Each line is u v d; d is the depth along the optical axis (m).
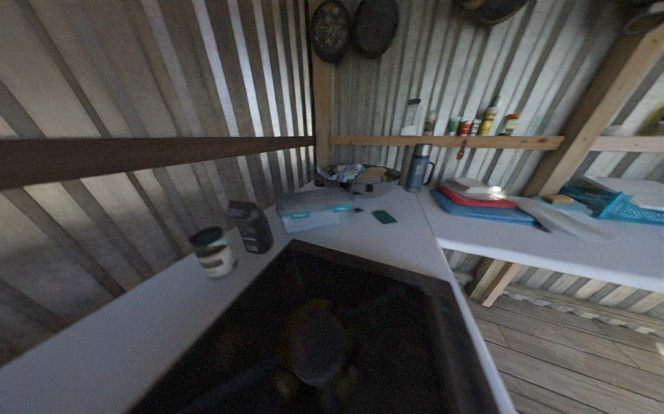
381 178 0.957
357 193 0.686
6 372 0.219
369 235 0.518
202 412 0.132
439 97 0.840
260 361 0.161
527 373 0.807
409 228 0.557
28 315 0.266
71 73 0.271
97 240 0.324
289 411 0.131
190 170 0.442
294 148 0.924
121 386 0.207
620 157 0.712
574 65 0.647
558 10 0.612
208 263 0.324
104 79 0.302
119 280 0.361
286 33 0.721
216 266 0.334
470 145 0.832
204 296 0.322
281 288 0.238
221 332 0.185
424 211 0.681
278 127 0.767
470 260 1.148
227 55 0.491
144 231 0.372
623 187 0.638
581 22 0.592
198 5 0.416
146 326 0.272
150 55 0.355
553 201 0.683
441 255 0.433
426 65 0.792
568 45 0.623
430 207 0.718
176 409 0.133
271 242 0.460
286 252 0.311
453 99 0.810
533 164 0.808
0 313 0.247
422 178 0.853
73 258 0.289
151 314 0.290
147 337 0.257
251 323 0.194
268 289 0.237
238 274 0.373
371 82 0.922
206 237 0.318
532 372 0.810
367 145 1.083
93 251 0.321
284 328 0.256
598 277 0.393
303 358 0.160
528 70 0.700
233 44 0.525
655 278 0.365
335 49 0.794
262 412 0.132
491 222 0.596
